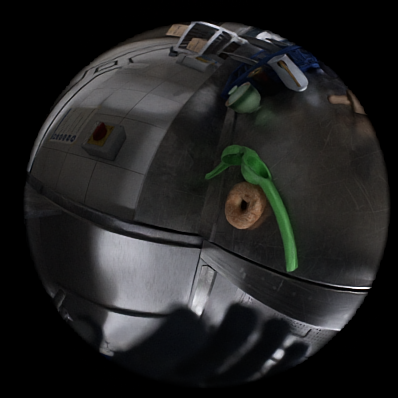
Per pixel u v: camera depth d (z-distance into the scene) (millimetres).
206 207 332
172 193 297
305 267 76
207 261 253
